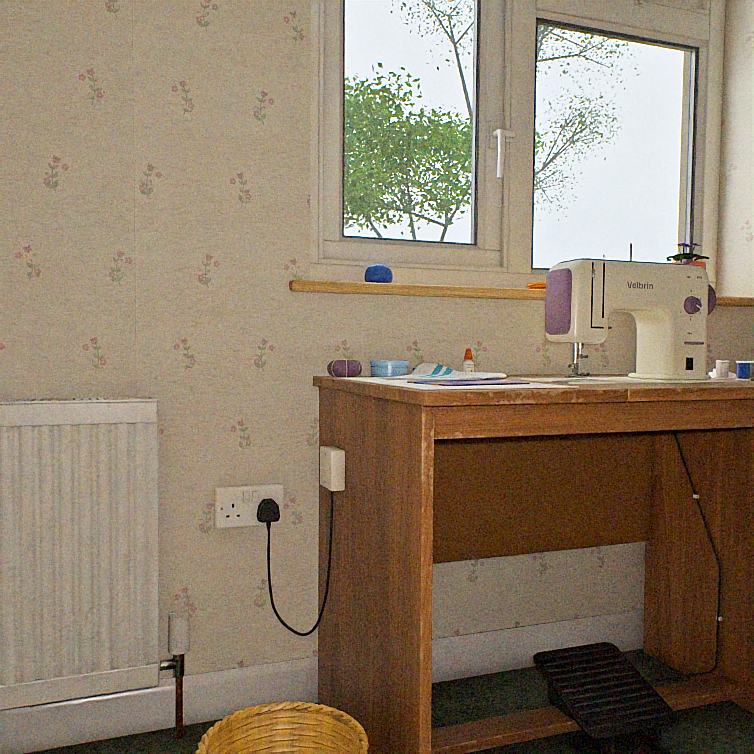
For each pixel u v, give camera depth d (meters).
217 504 1.575
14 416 1.367
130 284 1.524
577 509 1.877
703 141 2.208
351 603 1.447
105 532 1.433
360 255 1.860
